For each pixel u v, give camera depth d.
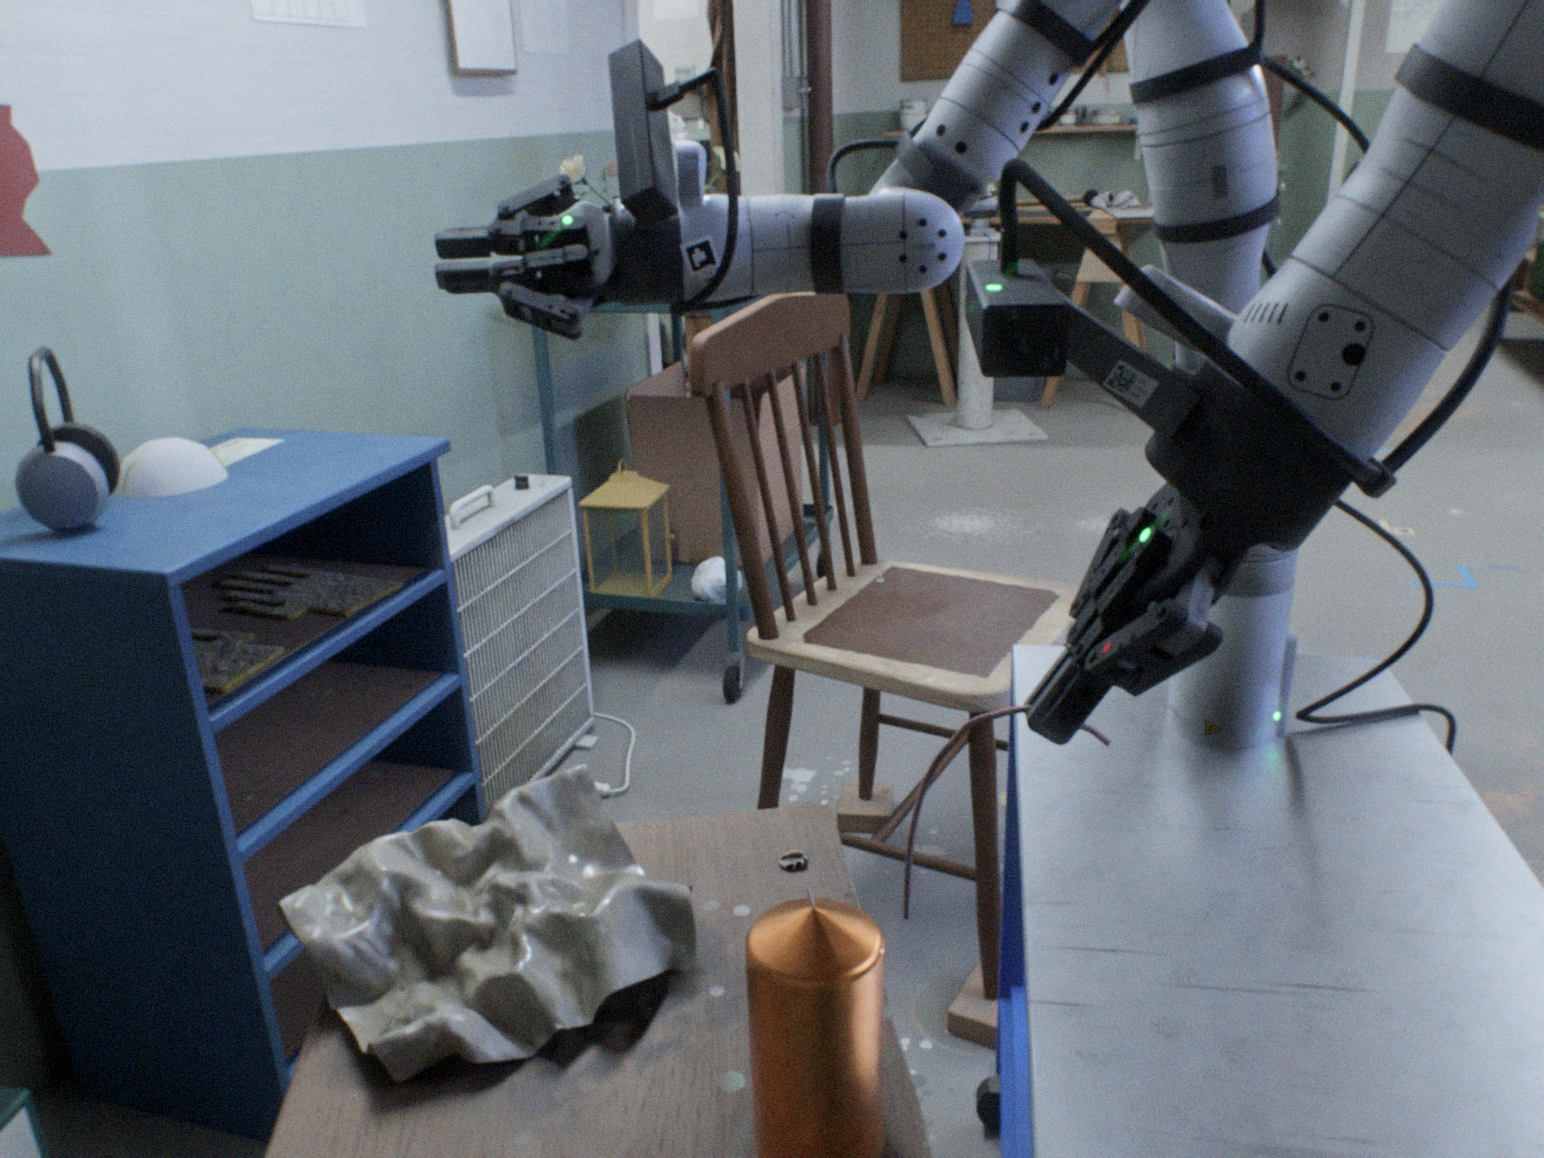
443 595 1.738
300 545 1.783
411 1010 0.728
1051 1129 0.679
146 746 1.326
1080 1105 0.694
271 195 1.876
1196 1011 0.761
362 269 2.101
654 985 0.787
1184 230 0.927
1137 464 4.129
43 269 1.508
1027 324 0.436
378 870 0.801
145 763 1.336
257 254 1.858
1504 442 4.227
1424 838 0.927
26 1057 1.576
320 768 1.536
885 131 5.215
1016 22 0.845
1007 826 1.328
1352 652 2.711
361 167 2.077
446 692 1.748
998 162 0.874
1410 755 1.041
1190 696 1.064
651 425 2.782
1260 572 1.002
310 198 1.961
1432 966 0.793
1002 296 0.453
